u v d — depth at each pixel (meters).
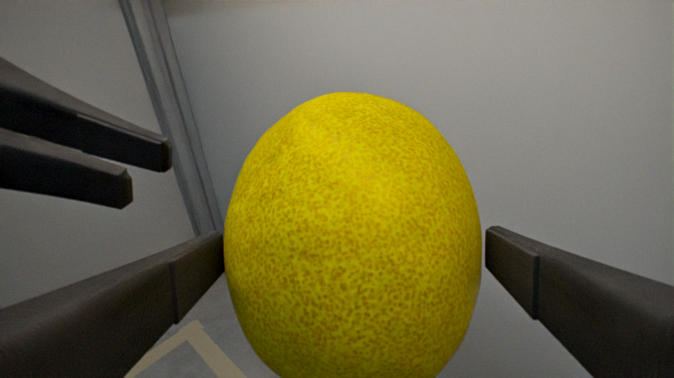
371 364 0.073
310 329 0.072
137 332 0.062
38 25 0.413
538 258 0.071
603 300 0.053
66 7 0.427
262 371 0.435
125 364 0.059
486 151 0.243
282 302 0.074
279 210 0.078
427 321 0.073
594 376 0.055
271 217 0.078
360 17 0.270
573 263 0.063
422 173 0.081
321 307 0.071
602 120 0.191
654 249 0.198
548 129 0.211
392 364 0.073
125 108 0.501
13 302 0.458
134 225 0.549
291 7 0.314
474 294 0.086
